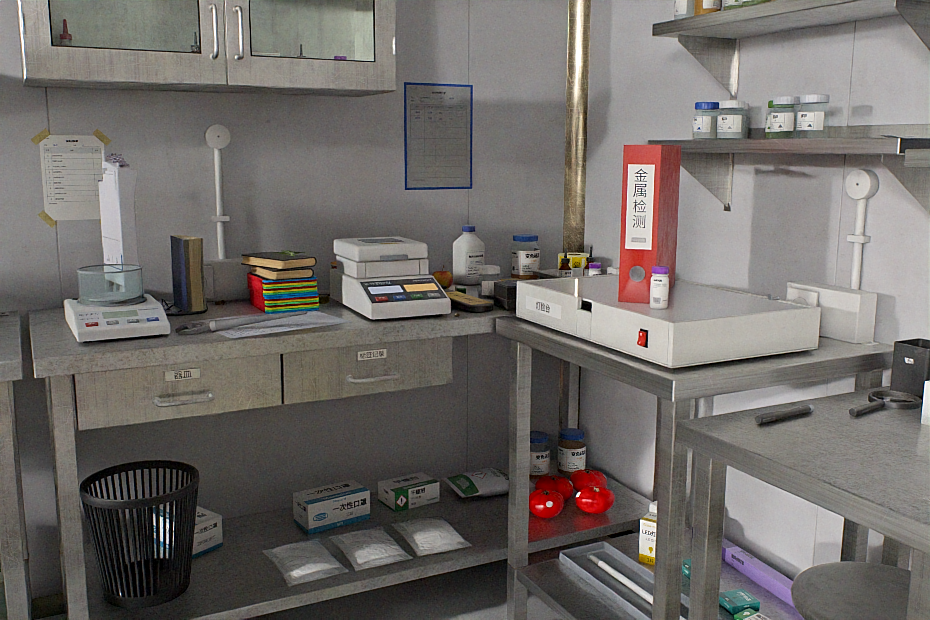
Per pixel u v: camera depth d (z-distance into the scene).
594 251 2.851
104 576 1.985
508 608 2.230
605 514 2.510
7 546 1.748
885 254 1.893
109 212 2.113
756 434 1.481
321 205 2.532
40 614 2.339
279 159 2.457
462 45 2.650
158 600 1.998
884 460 1.359
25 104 2.158
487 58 2.693
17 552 1.758
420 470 2.816
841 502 1.245
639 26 2.565
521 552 2.185
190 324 1.947
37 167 2.191
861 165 1.930
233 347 1.861
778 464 1.346
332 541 2.330
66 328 1.971
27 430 2.276
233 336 1.892
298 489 2.639
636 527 2.487
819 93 2.015
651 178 1.749
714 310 1.722
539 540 2.343
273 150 2.446
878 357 1.782
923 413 1.541
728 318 1.644
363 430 2.704
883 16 1.839
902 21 1.816
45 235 2.223
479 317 2.121
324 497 2.404
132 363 1.775
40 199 2.205
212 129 2.335
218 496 2.532
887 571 1.579
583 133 2.851
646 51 2.546
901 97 1.831
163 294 2.375
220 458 2.517
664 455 1.629
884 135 1.709
